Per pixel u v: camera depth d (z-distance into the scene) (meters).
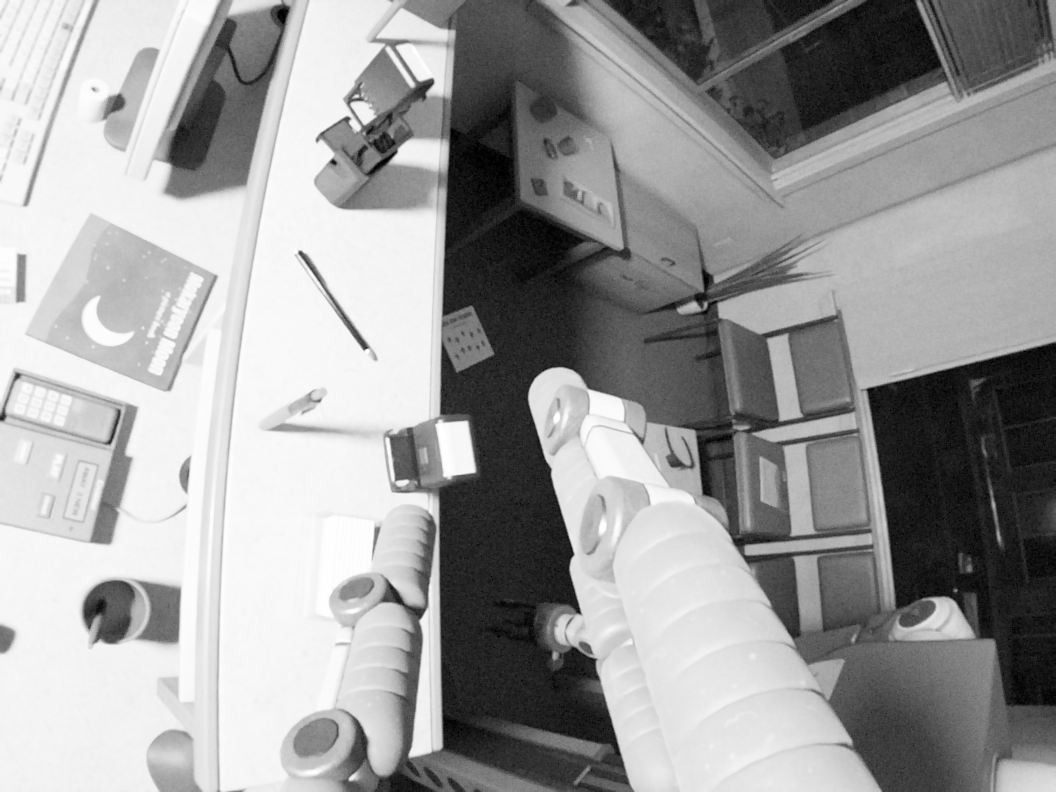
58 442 0.620
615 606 0.153
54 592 0.604
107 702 0.612
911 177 2.491
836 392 2.686
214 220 0.858
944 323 2.367
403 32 0.774
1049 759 1.825
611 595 0.088
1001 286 2.212
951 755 0.451
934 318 2.408
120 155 0.766
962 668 0.544
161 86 0.556
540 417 0.139
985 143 2.216
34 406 0.606
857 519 2.495
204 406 0.646
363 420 0.609
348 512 0.573
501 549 2.047
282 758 0.088
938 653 0.583
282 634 0.496
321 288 0.599
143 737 0.629
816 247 3.022
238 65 0.933
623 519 0.075
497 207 1.895
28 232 0.660
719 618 0.055
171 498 0.734
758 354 2.825
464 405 2.080
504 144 2.315
